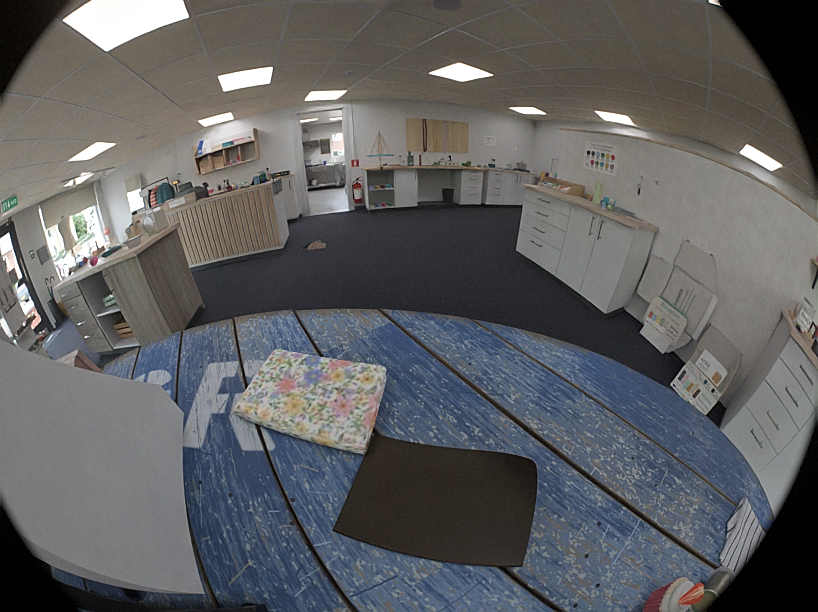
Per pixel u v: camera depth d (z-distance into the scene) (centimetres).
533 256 234.8
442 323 50.6
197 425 29.2
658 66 53.4
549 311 177.2
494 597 11.4
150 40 42.1
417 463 26.0
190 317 167.1
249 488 22.6
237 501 20.7
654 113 135.6
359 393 34.3
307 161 763.4
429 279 226.0
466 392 36.1
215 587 9.9
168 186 333.8
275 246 289.5
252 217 263.8
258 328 50.8
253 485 23.1
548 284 213.4
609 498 17.1
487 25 103.4
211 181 377.9
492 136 457.7
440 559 16.0
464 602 11.6
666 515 10.3
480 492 21.5
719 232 65.2
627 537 11.4
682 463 15.1
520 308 182.6
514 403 33.2
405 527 19.5
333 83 261.6
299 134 394.9
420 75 245.1
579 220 166.1
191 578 9.0
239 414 30.6
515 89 255.1
